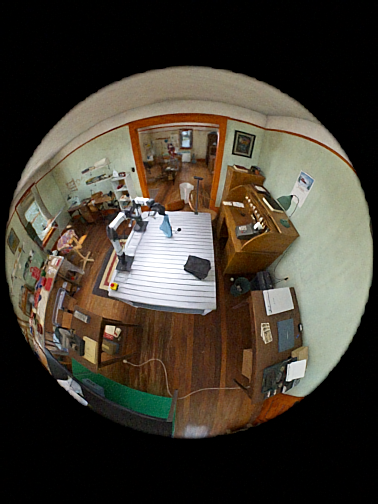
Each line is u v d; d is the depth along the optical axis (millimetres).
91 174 1902
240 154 1670
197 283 1097
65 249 1364
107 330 1033
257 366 619
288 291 973
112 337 993
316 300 681
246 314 1556
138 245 1353
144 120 1151
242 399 685
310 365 340
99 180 1919
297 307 895
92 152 1448
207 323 1509
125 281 1072
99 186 2233
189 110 1053
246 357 1086
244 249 1304
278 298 942
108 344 845
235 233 1493
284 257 1322
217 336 1392
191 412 598
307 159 605
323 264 663
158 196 3528
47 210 1646
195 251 1315
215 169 2031
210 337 1388
